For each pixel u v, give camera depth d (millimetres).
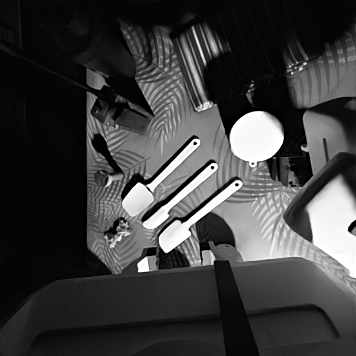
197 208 377
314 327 74
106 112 266
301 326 75
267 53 294
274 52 290
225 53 314
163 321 83
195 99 331
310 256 322
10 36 1418
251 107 321
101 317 86
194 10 330
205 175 355
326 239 110
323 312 79
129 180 420
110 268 473
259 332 74
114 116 277
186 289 99
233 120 333
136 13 364
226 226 362
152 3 330
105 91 262
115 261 464
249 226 348
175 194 388
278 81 303
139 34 368
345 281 310
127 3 368
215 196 362
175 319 83
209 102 325
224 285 92
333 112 142
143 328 81
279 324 77
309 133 183
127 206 414
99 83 412
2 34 1368
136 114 302
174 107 365
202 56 326
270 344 70
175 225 389
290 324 77
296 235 325
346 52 272
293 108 302
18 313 90
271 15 284
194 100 332
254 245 350
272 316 81
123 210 436
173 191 389
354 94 275
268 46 293
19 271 1972
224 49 313
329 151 161
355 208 98
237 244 360
